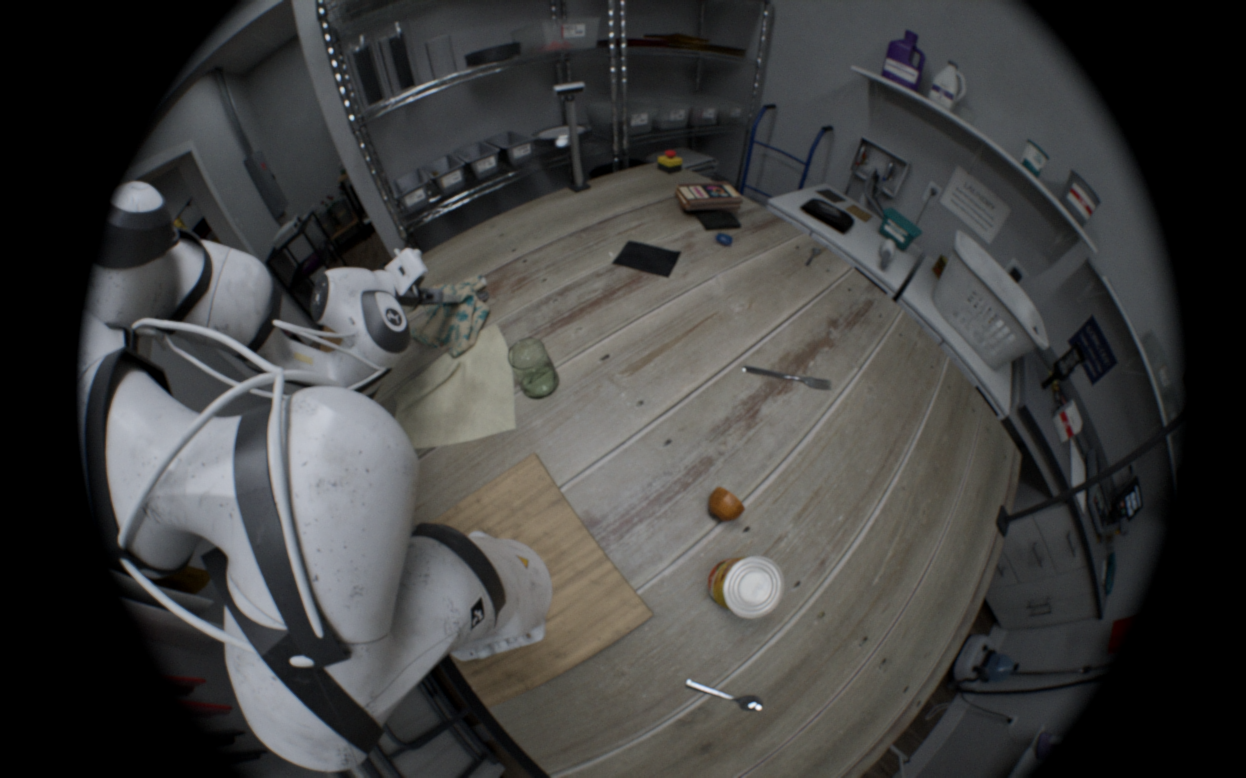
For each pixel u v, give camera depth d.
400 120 0.721
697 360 0.588
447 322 0.628
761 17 0.756
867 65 0.622
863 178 1.022
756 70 1.001
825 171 1.220
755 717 0.277
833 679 0.292
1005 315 0.500
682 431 0.518
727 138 1.548
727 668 0.327
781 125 1.222
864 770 0.160
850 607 0.354
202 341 0.106
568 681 0.320
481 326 0.627
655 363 0.585
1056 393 0.488
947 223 0.830
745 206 0.905
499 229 0.841
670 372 0.575
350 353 0.298
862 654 0.306
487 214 1.345
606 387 0.560
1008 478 0.414
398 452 0.134
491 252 0.779
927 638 0.288
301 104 1.065
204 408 0.478
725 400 0.546
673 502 0.460
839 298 0.689
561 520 0.432
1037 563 0.445
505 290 0.694
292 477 0.080
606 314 0.647
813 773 0.189
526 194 1.400
